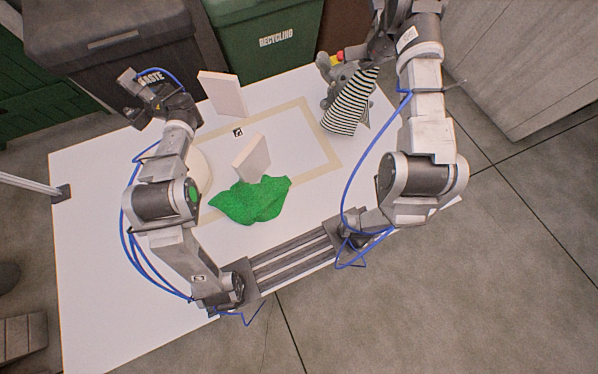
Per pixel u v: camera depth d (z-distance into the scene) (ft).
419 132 0.851
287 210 2.384
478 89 5.868
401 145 0.931
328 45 4.702
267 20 3.102
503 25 4.873
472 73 5.847
